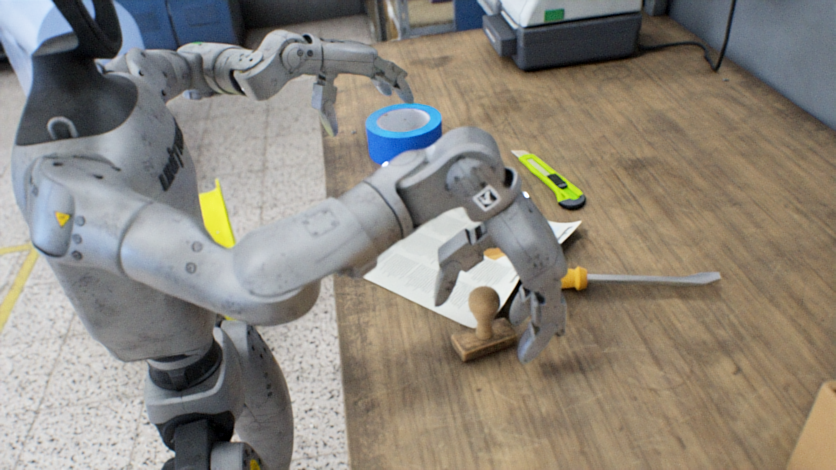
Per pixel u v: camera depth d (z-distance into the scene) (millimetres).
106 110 630
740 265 754
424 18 2455
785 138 962
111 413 1842
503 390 644
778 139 961
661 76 1164
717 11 1236
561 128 1049
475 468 578
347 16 4366
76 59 610
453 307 741
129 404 1862
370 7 4159
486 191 538
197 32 3807
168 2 3694
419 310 745
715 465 559
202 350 821
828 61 977
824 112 1001
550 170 939
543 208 880
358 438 615
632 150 975
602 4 1162
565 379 647
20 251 2527
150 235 521
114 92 655
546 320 593
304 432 1728
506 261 796
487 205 544
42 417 1854
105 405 1867
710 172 910
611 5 1164
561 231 822
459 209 894
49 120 612
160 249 517
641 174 922
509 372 661
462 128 555
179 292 526
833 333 661
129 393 1895
